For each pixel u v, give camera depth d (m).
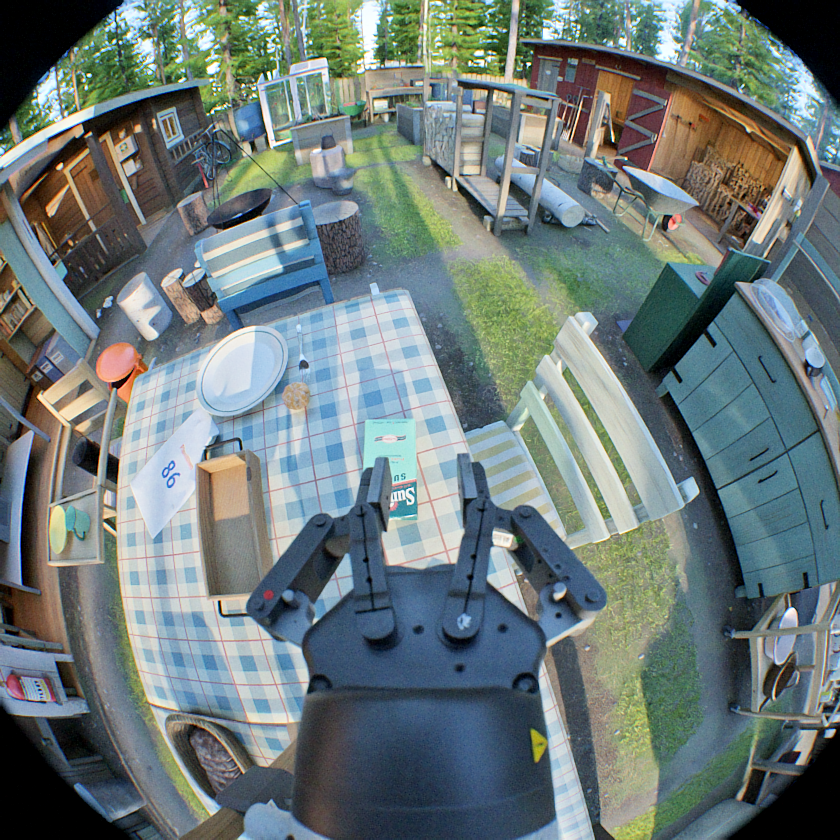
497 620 0.091
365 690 0.056
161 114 1.865
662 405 1.517
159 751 0.487
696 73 1.006
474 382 1.556
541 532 0.121
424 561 0.505
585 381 0.592
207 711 0.322
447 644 0.084
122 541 0.467
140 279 1.454
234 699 0.352
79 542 0.430
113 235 2.062
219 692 0.353
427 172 2.875
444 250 2.076
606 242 2.291
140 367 1.284
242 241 0.799
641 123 2.641
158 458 0.572
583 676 0.919
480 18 9.303
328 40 5.420
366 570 0.106
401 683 0.074
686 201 1.872
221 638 0.412
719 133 2.252
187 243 2.415
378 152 3.321
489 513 0.133
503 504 0.785
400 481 0.527
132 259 2.481
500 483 0.811
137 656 0.342
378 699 0.052
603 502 1.277
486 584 0.098
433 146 2.644
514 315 1.776
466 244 2.120
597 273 2.019
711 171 2.772
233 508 0.529
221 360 0.689
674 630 0.958
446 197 2.525
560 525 0.782
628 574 1.115
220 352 0.692
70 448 1.315
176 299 1.576
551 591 0.100
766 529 0.813
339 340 0.720
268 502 0.545
